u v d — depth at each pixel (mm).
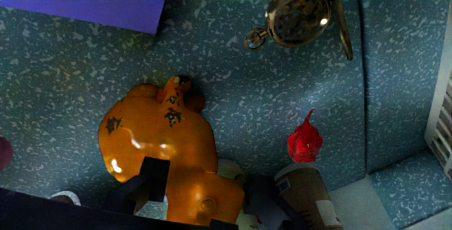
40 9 143
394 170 405
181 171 155
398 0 192
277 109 263
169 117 180
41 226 86
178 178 152
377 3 192
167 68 205
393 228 386
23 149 241
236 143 292
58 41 171
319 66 231
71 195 289
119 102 203
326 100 266
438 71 265
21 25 156
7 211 86
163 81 214
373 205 419
